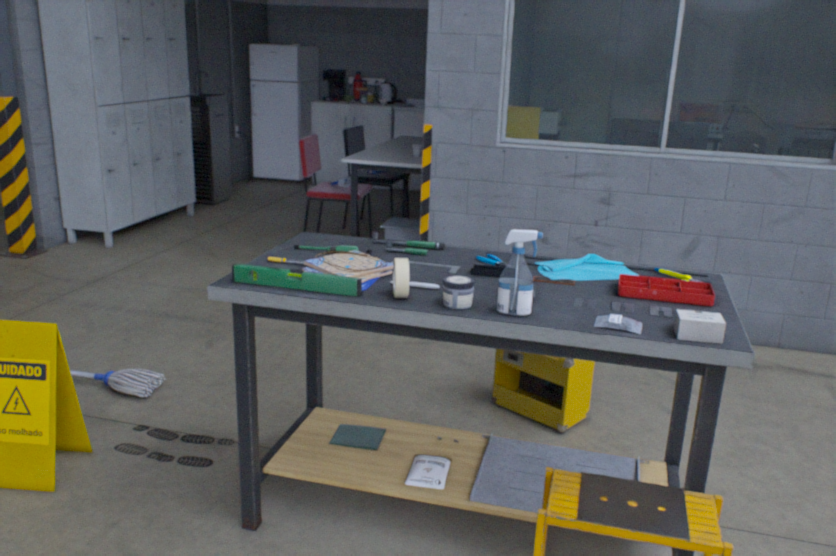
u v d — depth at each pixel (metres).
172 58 6.104
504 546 2.464
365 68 8.387
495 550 2.443
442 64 4.216
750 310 4.180
